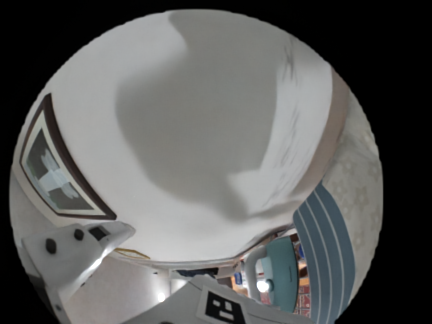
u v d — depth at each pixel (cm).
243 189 23.8
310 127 11.1
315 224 15.0
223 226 38.5
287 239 23.4
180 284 404.4
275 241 24.4
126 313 97.7
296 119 10.9
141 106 10.3
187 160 17.6
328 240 10.6
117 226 6.3
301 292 58.9
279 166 18.8
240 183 22.3
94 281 74.9
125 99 9.0
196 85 9.1
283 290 16.6
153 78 7.7
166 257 85.3
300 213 20.2
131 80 7.2
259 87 8.5
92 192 19.9
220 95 10.1
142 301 161.9
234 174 20.4
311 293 9.6
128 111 10.4
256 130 13.6
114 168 17.0
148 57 5.2
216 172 19.8
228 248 69.1
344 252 5.6
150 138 14.1
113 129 11.8
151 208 27.3
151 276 246.3
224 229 40.8
